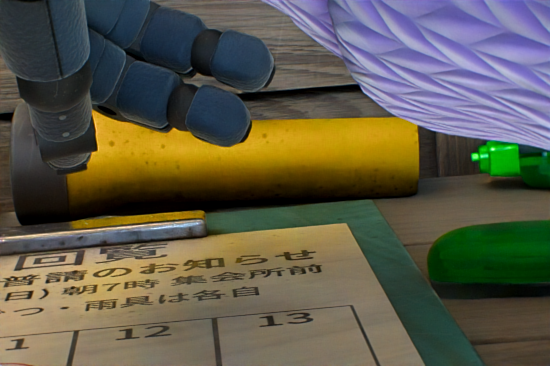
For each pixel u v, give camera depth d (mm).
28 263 618
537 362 462
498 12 180
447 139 776
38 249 637
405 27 196
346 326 490
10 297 565
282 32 775
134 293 555
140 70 499
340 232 625
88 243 637
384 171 712
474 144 776
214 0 773
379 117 787
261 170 714
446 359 452
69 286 574
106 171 713
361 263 571
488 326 504
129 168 715
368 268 562
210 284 559
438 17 189
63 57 450
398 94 213
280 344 476
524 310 519
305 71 777
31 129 711
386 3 196
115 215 715
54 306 547
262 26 775
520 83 187
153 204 760
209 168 714
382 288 538
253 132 717
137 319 520
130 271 590
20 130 711
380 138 713
